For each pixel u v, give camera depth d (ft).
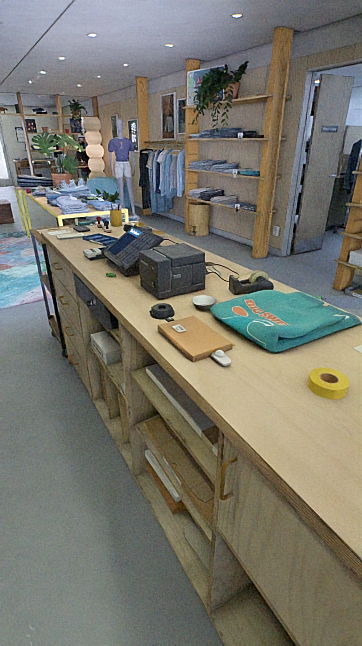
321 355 2.833
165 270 3.696
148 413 4.681
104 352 5.291
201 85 15.319
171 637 3.675
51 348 8.801
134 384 4.345
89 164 29.589
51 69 18.577
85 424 6.439
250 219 16.850
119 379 5.059
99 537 4.603
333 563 1.711
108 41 13.375
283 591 2.191
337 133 14.274
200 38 13.006
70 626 3.759
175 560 4.349
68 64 17.374
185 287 3.924
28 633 3.707
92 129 28.295
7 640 3.655
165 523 4.438
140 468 5.066
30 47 14.209
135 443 4.795
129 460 5.315
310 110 13.196
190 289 3.969
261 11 10.302
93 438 6.135
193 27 11.743
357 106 24.953
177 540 4.249
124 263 4.421
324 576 1.797
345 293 11.934
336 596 1.752
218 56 15.787
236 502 2.456
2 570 4.251
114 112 27.377
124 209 12.565
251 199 16.460
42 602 3.955
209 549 4.109
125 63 17.175
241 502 2.391
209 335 3.008
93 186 24.903
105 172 32.236
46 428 6.351
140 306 3.678
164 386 3.821
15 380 7.627
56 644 3.625
